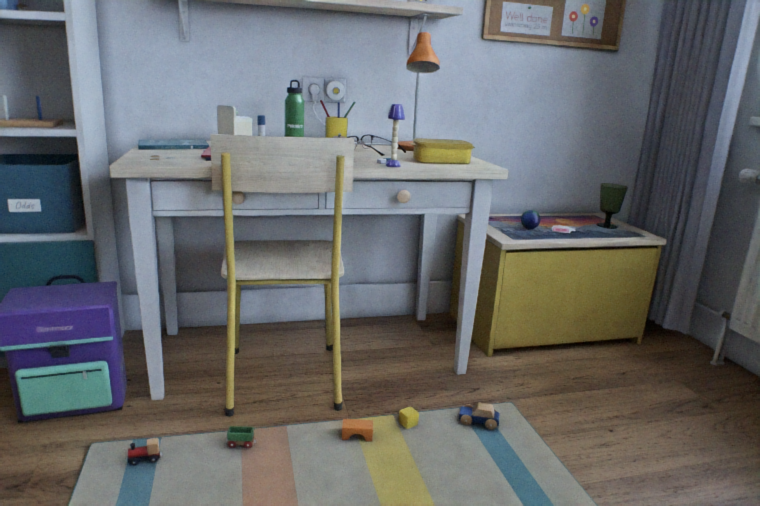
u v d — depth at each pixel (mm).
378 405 1603
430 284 2206
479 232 1635
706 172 1841
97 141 1634
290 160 1344
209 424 1473
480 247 1652
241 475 1285
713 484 1334
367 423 1441
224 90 1811
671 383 1801
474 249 1650
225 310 2031
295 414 1539
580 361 1920
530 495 1269
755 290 1760
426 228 2050
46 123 1504
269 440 1415
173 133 1813
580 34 2040
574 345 2038
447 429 1500
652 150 2060
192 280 1983
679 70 1911
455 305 2193
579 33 2038
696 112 1852
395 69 1925
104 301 1411
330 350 1906
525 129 2116
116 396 1492
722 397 1729
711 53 1774
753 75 1870
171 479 1257
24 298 1400
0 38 1579
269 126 1882
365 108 1943
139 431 1425
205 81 1788
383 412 1571
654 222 2061
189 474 1277
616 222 2141
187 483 1248
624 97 2178
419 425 1511
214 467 1305
